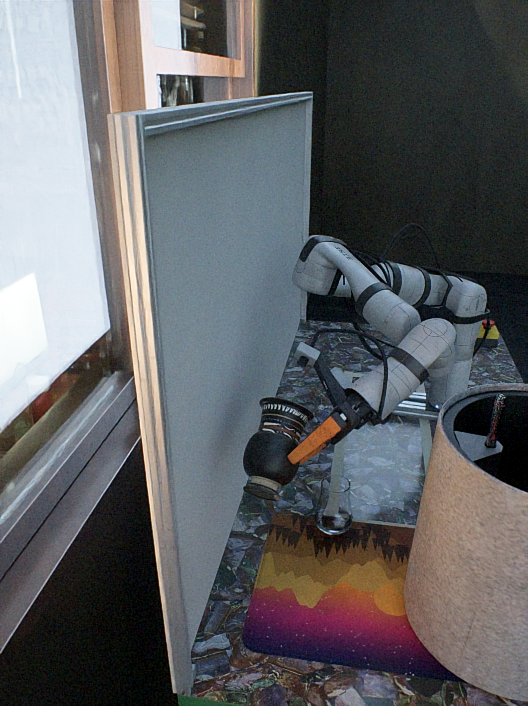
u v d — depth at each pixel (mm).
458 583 777
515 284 4966
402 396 907
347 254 1104
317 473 1281
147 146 557
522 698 788
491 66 4530
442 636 828
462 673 817
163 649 1337
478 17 4398
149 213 524
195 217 732
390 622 920
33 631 746
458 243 5181
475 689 815
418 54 4583
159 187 598
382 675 838
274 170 1295
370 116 4847
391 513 1161
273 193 1306
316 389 1630
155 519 669
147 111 532
